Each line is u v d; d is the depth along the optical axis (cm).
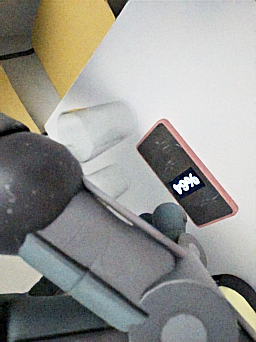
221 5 20.6
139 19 26.4
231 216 28.3
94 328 5.2
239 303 29.4
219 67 22.9
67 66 83.1
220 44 21.9
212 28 21.8
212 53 22.7
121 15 27.7
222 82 23.3
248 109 22.7
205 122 26.3
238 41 20.9
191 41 23.6
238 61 21.5
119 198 45.1
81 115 41.8
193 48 23.8
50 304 5.1
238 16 20.1
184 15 23.0
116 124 36.6
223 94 23.7
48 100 103.4
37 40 87.1
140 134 34.0
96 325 5.2
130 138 35.8
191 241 9.7
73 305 5.4
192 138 28.4
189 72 25.1
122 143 37.5
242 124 23.7
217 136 26.1
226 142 25.7
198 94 25.5
